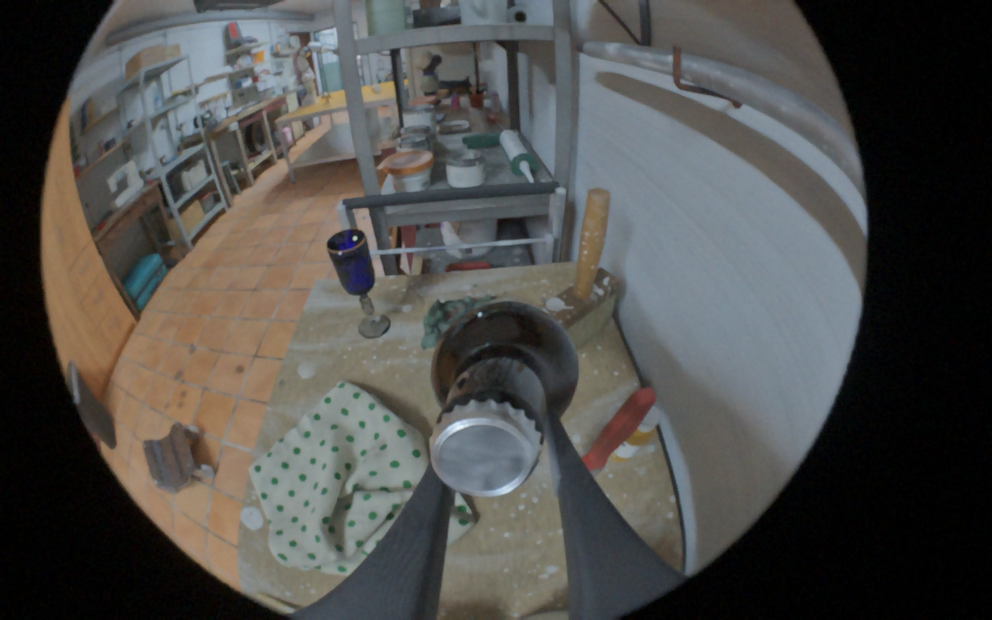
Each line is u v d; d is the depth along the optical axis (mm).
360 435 327
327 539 185
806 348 101
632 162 393
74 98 646
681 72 174
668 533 161
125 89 1485
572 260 707
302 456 294
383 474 273
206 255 2216
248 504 223
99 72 963
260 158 3580
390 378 402
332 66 6959
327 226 2400
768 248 160
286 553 160
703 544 107
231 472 819
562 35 458
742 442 147
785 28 74
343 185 3041
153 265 1825
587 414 328
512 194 559
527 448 62
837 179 71
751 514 64
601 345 411
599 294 363
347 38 458
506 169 787
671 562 117
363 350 443
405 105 1024
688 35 207
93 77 886
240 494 741
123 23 931
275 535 181
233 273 1978
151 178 1876
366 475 267
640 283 397
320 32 6322
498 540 213
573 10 470
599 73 441
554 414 106
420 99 1450
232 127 2885
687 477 213
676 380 290
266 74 4299
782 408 110
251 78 3826
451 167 694
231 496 719
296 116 2860
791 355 118
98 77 979
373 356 434
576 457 81
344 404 351
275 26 4281
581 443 297
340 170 3414
